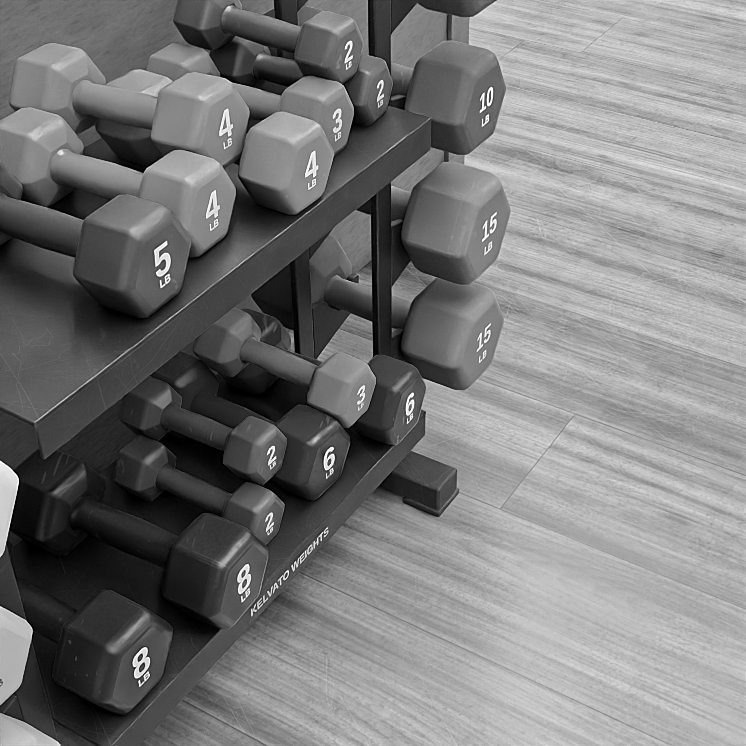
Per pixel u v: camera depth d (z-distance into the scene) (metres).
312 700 1.123
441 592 1.222
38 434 0.752
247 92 1.002
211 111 0.879
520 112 2.027
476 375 1.269
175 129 0.882
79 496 1.065
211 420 1.115
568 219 1.765
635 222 1.757
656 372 1.490
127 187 0.889
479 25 2.306
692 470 1.355
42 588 1.062
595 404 1.444
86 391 0.777
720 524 1.290
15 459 1.200
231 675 1.146
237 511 1.069
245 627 1.060
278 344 1.243
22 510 1.055
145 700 0.970
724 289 1.625
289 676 1.144
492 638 1.176
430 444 1.393
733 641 1.170
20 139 0.903
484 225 1.165
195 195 0.850
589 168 1.880
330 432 1.115
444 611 1.203
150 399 1.122
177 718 1.109
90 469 1.081
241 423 1.088
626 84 2.104
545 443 1.392
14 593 0.869
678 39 2.247
